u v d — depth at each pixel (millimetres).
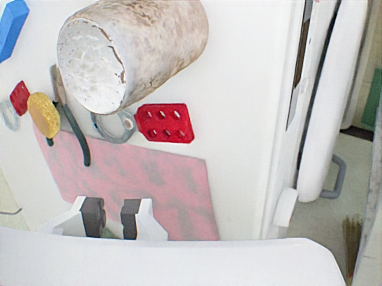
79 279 100
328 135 491
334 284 114
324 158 513
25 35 311
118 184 378
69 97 334
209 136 293
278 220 397
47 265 101
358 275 547
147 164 339
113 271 107
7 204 602
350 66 476
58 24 285
